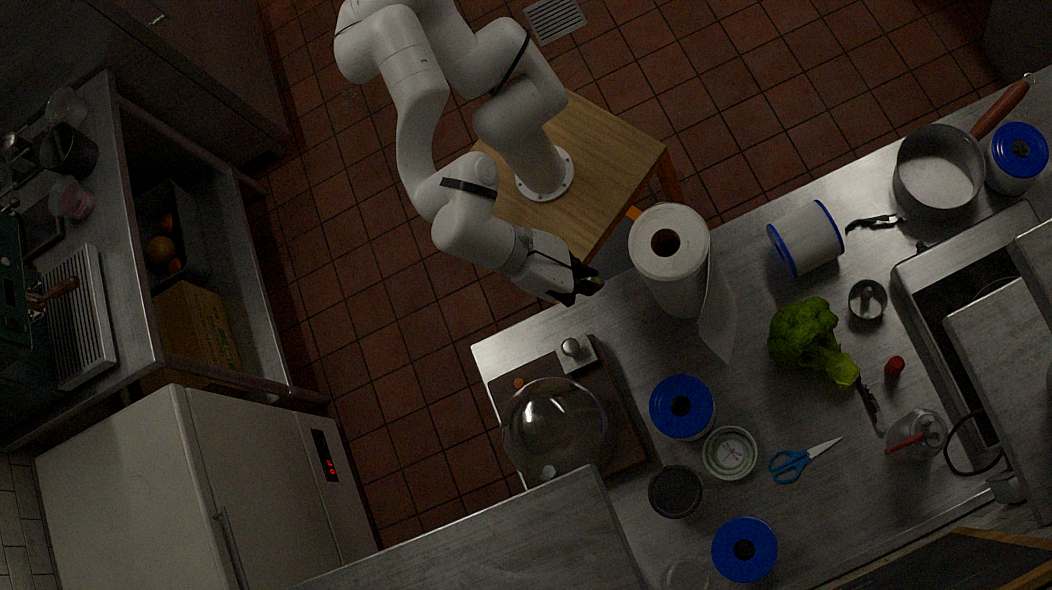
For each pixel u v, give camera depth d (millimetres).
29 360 1744
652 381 1480
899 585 810
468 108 2776
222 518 1786
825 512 1342
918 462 1317
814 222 1360
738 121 2501
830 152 2397
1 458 1898
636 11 2691
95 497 1820
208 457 1842
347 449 2599
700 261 1227
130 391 2575
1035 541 663
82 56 2046
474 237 1147
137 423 1831
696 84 2568
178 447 1781
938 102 2336
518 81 1414
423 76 1165
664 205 1261
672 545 1400
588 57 2698
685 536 1398
